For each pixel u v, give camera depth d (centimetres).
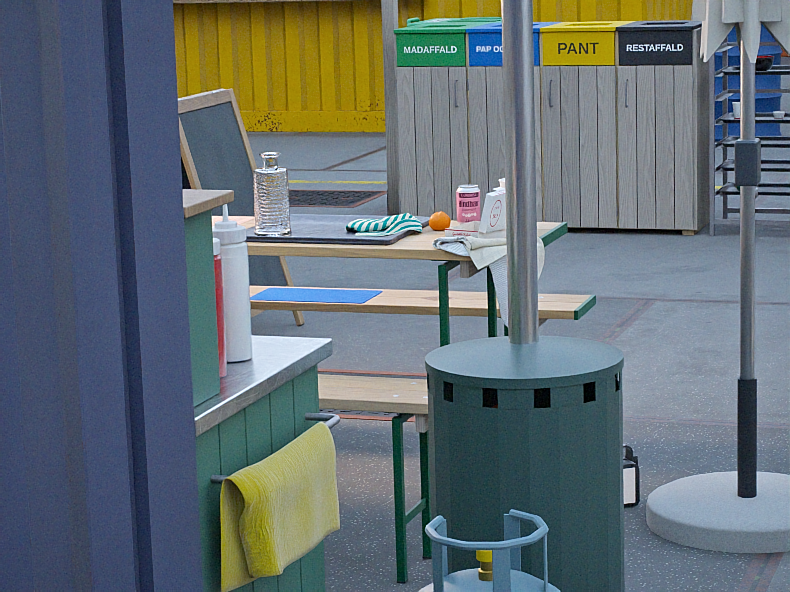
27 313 256.7
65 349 265.4
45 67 258.4
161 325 289.0
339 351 778.6
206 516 311.9
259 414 330.7
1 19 248.3
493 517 389.4
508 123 390.8
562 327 809.7
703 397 688.2
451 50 1041.5
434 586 362.7
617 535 399.7
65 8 259.9
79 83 264.1
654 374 724.0
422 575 513.5
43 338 260.9
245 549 312.8
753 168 526.7
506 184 394.0
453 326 818.4
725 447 624.5
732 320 812.7
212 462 313.4
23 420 256.6
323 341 353.7
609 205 1029.9
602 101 1020.9
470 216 570.6
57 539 266.1
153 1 283.2
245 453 325.7
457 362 393.9
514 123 390.1
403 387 512.7
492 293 582.9
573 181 1033.6
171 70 289.4
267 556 311.9
